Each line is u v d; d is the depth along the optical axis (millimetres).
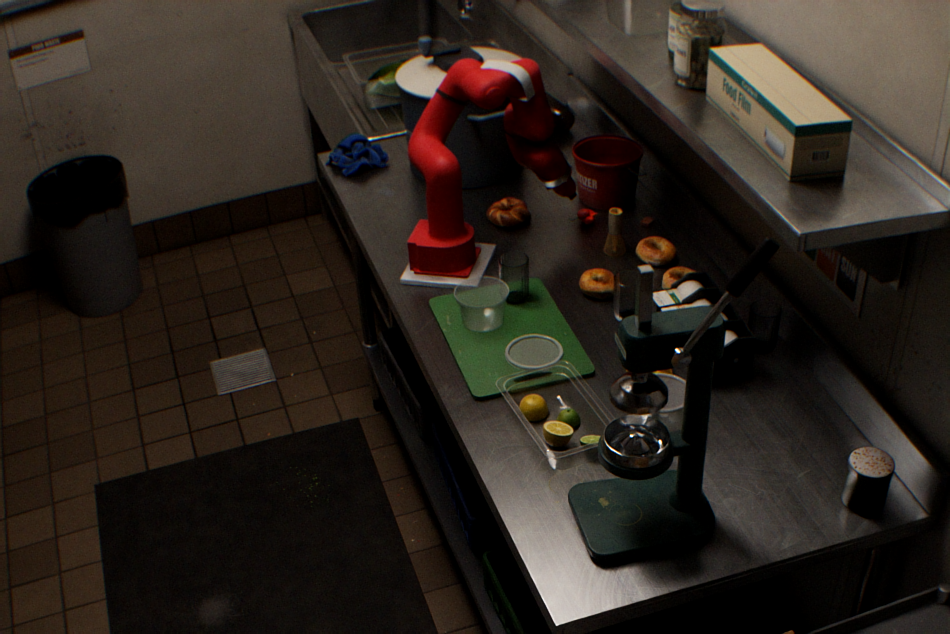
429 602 3186
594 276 2563
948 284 1872
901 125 1838
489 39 3571
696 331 1746
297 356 3913
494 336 2450
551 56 3231
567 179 2589
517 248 2697
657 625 2634
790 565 2060
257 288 4196
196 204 4305
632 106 2855
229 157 4211
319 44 3927
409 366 3436
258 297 4157
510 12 3480
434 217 2511
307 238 4419
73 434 3686
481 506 3046
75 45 3629
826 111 1775
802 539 2071
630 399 1846
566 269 2635
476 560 2939
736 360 2323
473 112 2713
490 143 2799
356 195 2885
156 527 3386
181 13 3704
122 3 3586
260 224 4470
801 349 2385
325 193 4261
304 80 3894
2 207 3979
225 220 4398
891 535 2107
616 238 2638
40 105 3747
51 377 3893
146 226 4282
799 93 1819
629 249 2690
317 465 3544
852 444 2236
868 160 1877
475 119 2693
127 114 3916
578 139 3068
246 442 3629
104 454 3614
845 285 2181
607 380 2365
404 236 2743
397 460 3559
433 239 2558
